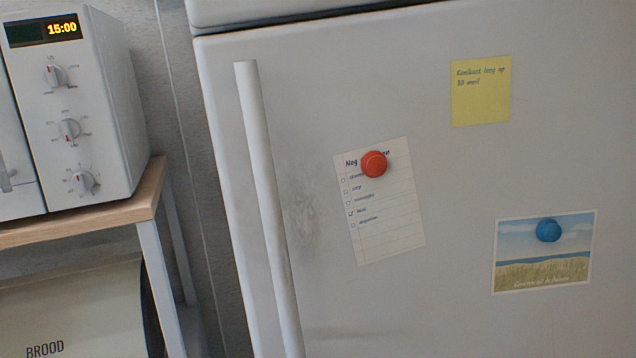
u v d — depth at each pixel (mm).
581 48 623
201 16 527
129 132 864
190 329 1126
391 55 576
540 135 638
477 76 603
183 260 1201
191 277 1216
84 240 1186
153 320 1000
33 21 689
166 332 814
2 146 716
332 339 642
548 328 708
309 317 628
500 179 640
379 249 627
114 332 940
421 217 629
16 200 735
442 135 611
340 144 587
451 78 597
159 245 789
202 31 591
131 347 937
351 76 572
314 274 617
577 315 714
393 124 595
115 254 1208
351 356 653
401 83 586
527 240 668
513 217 656
